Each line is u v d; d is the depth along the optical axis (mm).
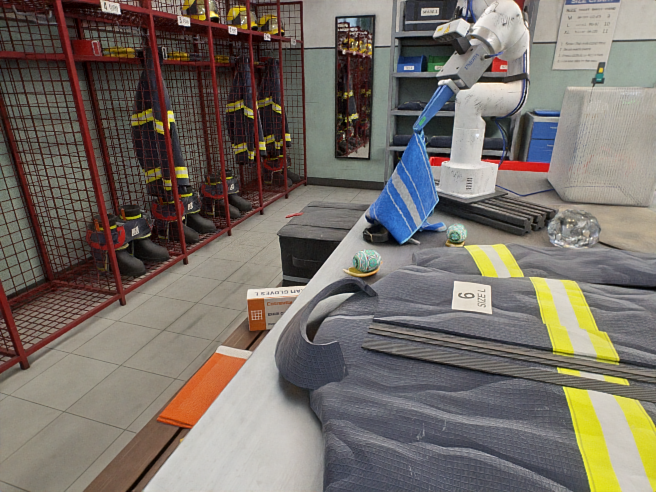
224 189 3313
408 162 906
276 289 1390
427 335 536
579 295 645
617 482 346
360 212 1703
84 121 2023
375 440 385
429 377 473
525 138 3891
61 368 1894
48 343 1978
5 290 2311
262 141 3808
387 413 421
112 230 2497
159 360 1945
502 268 733
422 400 438
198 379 1137
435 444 387
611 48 3705
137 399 1710
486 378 471
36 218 2394
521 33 868
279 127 4299
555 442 386
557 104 3986
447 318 570
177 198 2757
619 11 3596
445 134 4397
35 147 2379
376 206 947
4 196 2248
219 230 3590
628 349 504
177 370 1878
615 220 1052
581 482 347
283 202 4383
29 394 1739
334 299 698
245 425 446
